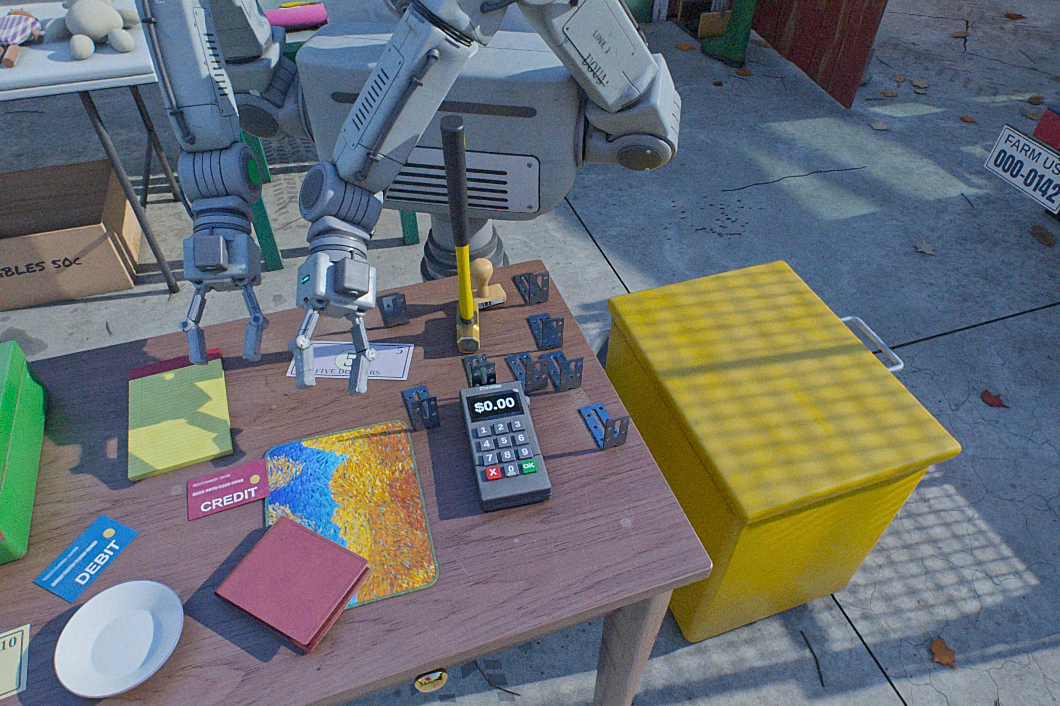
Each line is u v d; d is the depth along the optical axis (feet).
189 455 2.629
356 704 4.382
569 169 3.313
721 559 3.781
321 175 2.538
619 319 4.366
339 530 2.437
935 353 6.650
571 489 2.575
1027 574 5.054
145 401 2.814
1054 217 8.261
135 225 7.717
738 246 7.818
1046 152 7.035
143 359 3.020
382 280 7.329
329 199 2.508
